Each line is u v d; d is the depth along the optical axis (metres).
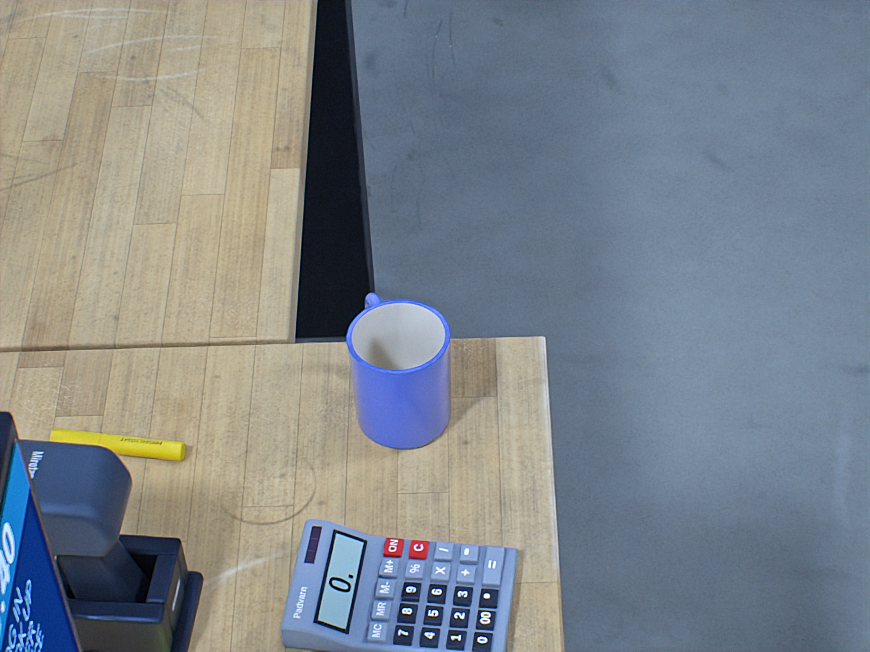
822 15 3.528
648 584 2.633
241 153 1.823
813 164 3.234
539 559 1.472
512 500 1.514
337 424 1.577
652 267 3.072
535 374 1.608
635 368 2.918
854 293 3.014
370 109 3.379
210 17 1.979
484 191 3.215
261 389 1.608
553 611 1.437
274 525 1.505
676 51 3.465
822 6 3.548
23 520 1.025
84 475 1.320
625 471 2.776
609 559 2.666
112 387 1.616
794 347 2.937
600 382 2.901
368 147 3.307
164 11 1.990
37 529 1.057
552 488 1.521
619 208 3.173
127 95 1.893
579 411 2.862
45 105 1.888
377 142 3.315
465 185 3.228
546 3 3.582
